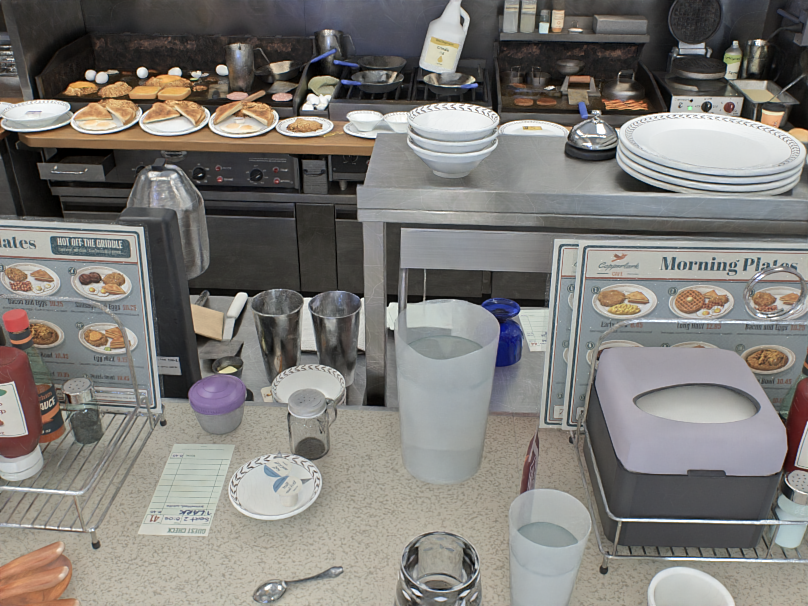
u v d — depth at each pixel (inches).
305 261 130.68
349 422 46.37
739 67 136.20
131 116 116.07
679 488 34.29
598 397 38.59
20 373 37.14
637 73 134.10
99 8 137.28
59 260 41.44
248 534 38.97
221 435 45.30
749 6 131.19
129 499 40.95
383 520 39.82
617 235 45.28
